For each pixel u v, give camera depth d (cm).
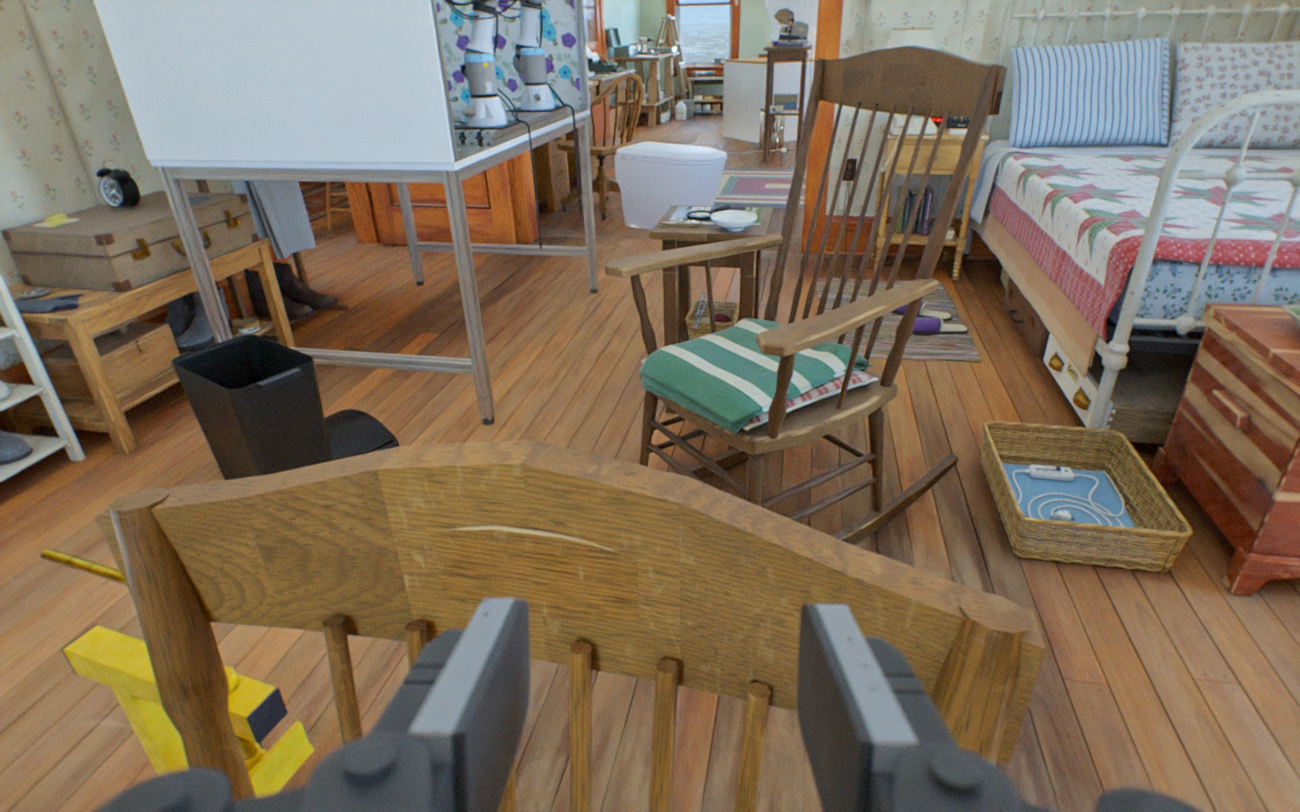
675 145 443.7
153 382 240.6
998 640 26.3
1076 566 168.2
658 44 978.8
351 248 425.4
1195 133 163.4
